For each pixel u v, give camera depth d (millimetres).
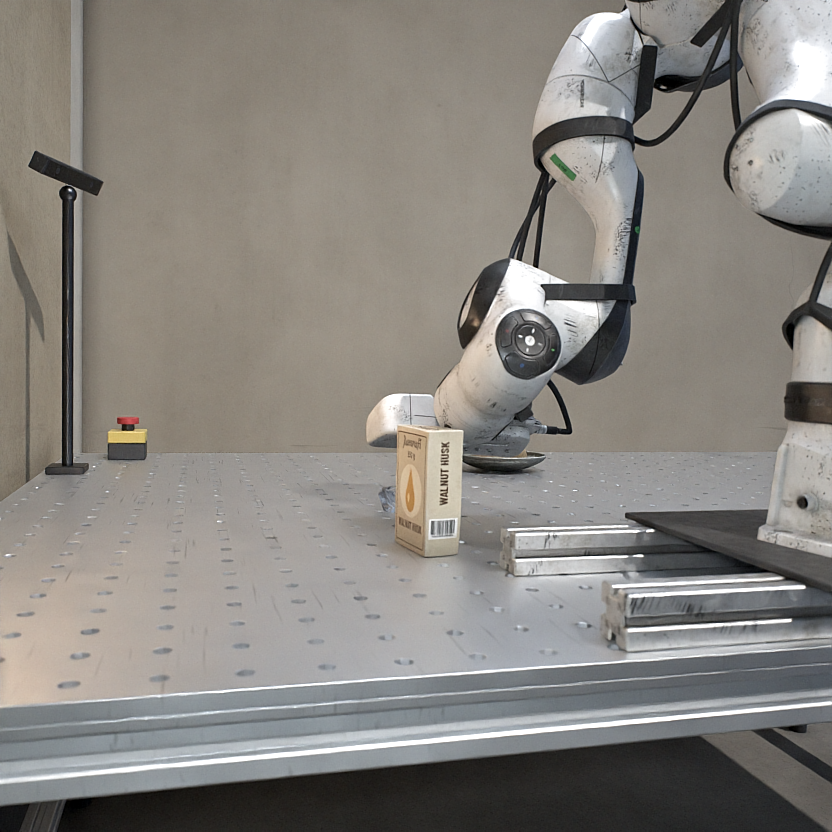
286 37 2023
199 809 1679
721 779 1859
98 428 1989
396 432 963
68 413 1383
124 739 485
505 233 2162
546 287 881
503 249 2164
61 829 1596
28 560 785
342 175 2070
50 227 1637
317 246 2067
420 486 847
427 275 2128
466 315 894
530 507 1159
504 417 895
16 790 471
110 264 1973
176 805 1692
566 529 793
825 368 720
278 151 2035
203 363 2029
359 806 1706
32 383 1516
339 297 2086
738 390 2324
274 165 2035
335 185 2067
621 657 560
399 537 897
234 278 2032
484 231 2151
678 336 2278
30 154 1479
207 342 2028
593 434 2245
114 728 473
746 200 726
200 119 1994
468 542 916
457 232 2137
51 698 469
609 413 2250
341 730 518
